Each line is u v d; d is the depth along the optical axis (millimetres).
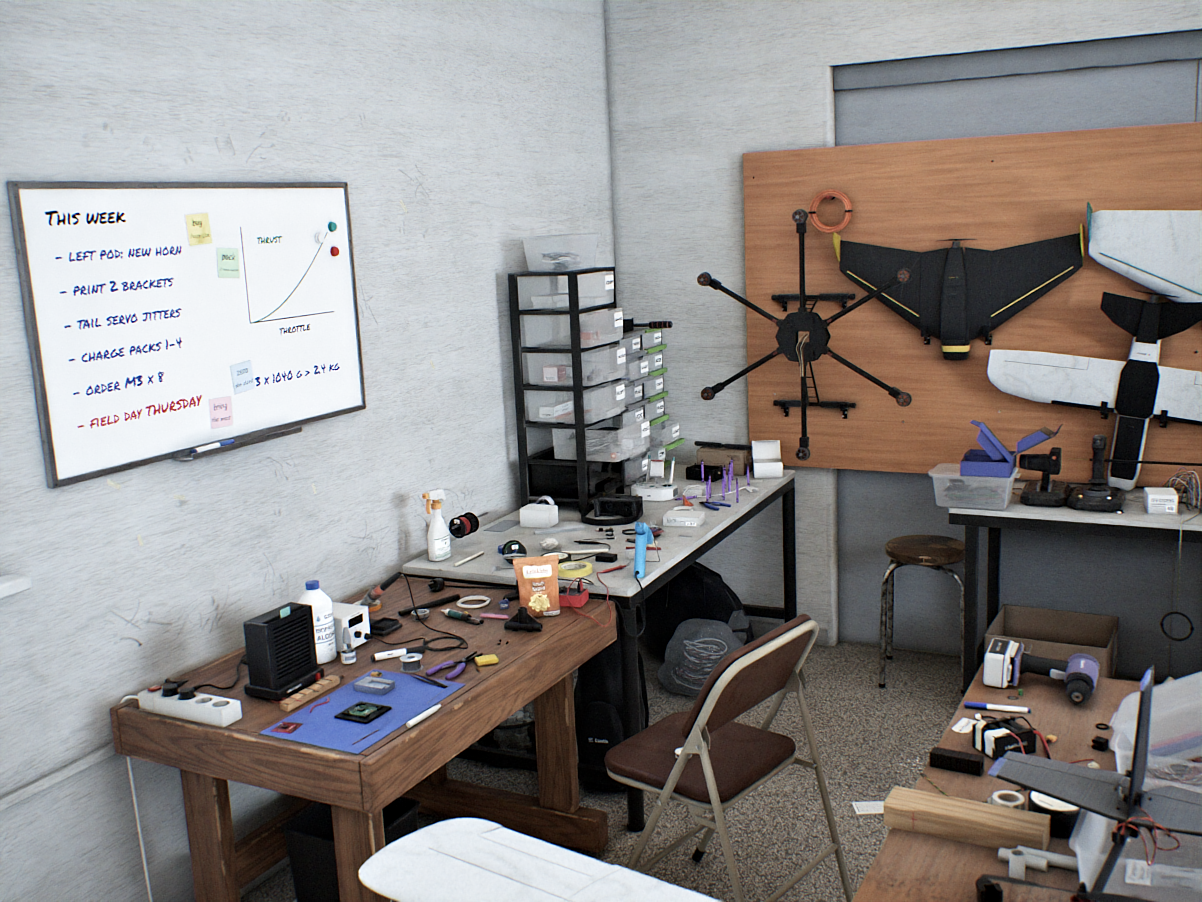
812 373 4668
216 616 3183
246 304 3204
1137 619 4470
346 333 3570
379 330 3729
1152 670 1865
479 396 4242
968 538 4133
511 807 3534
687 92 4818
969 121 4407
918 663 4759
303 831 3014
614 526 4100
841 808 3647
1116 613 4500
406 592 3573
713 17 4711
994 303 4336
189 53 3007
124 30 2831
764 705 4426
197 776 2851
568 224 4742
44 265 2657
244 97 3179
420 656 2956
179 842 3108
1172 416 4110
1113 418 4281
